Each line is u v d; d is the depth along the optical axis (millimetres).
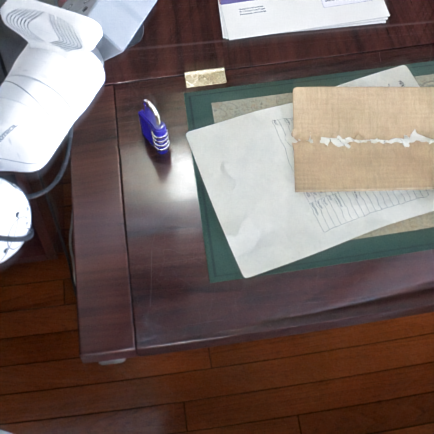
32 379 1681
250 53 1205
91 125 1132
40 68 780
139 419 1631
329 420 1626
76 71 791
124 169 1089
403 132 1107
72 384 1675
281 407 1644
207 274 998
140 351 946
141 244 1023
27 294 1798
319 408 1641
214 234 1030
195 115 1139
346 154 1088
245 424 1623
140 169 1089
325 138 1105
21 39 1657
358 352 1712
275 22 1235
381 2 1256
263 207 1050
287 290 984
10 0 782
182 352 1717
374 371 1686
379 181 1055
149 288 987
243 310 969
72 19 764
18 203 711
